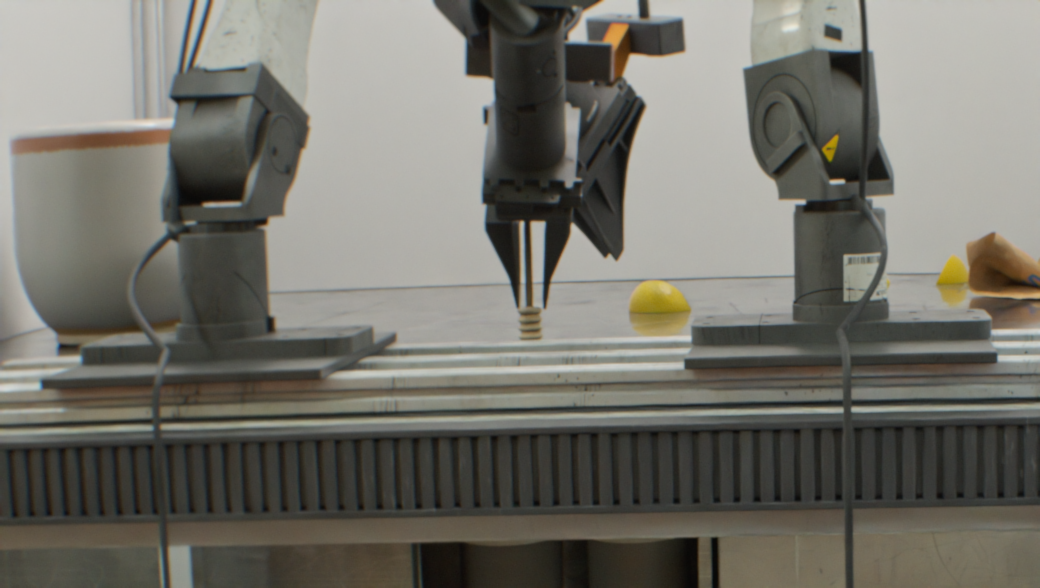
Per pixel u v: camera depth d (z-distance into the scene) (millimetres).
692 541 2819
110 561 2214
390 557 2213
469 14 1327
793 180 1149
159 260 1558
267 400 1122
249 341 1160
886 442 1077
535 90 1337
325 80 2032
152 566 2215
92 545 1131
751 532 1126
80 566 2215
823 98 1142
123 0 1967
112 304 1549
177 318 1612
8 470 1085
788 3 1151
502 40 1311
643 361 1186
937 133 2037
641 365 1126
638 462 1083
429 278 2065
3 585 2218
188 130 1173
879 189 1183
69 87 1823
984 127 2035
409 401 1118
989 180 2044
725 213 2052
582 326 1591
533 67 1322
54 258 1528
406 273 2064
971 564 2234
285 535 1129
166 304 1583
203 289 1160
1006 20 2017
